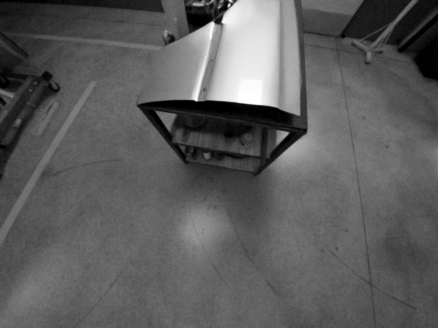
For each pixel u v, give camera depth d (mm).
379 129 1461
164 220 1142
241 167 1173
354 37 1951
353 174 1293
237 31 499
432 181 1284
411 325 937
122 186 1225
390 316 954
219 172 1279
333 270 1044
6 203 1161
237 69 453
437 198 1232
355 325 938
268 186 1245
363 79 1695
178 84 480
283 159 1330
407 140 1424
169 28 614
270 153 837
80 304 953
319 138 1411
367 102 1577
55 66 1693
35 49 1799
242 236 1113
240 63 458
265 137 859
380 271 1044
